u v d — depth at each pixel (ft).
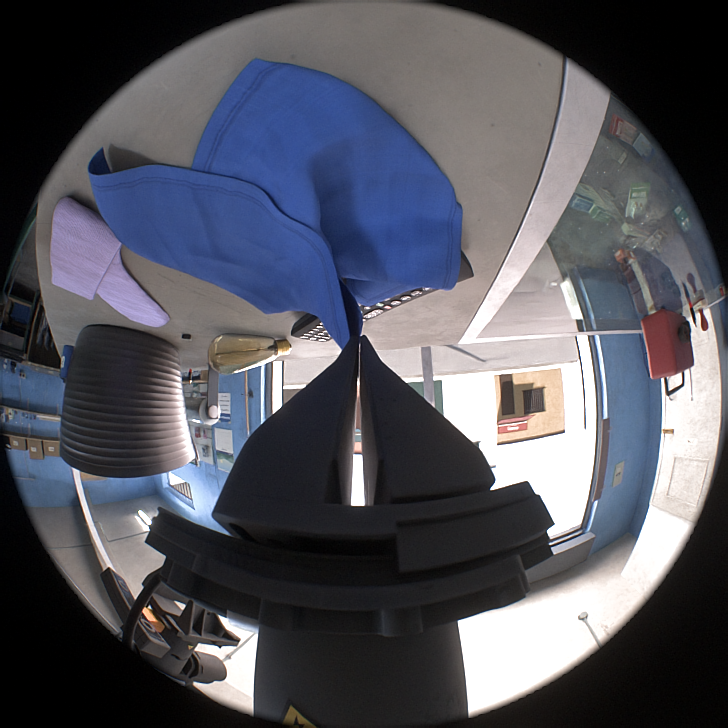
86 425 0.376
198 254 0.344
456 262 0.375
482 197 0.289
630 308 3.102
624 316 3.204
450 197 0.294
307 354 1.548
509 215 0.317
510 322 1.217
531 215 0.297
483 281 0.603
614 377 3.221
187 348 1.163
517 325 1.201
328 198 0.310
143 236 0.224
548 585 2.170
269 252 0.399
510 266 0.501
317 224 0.297
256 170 0.216
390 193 0.304
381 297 0.562
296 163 0.181
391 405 0.172
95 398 0.451
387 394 0.185
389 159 0.220
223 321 0.824
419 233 0.356
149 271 0.377
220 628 0.236
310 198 0.244
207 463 6.131
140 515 4.590
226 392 6.245
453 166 0.234
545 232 0.332
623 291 3.234
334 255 0.445
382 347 1.436
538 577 2.485
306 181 0.212
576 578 1.723
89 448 0.356
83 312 0.373
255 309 0.754
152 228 0.228
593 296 3.682
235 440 5.874
